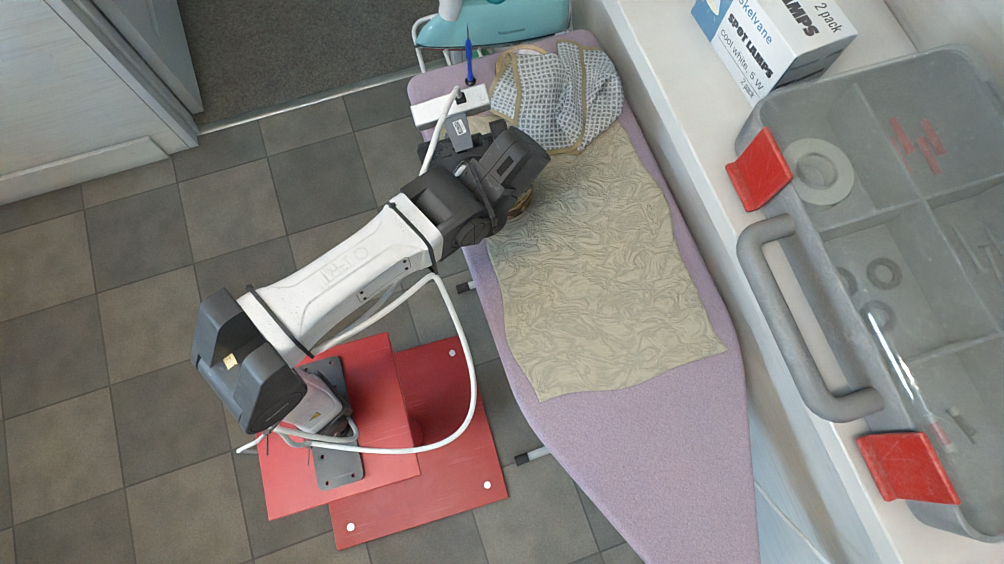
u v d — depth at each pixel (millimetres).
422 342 1723
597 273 872
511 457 1628
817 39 385
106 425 1633
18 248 1789
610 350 836
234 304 464
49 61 1430
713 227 869
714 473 788
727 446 799
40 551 1532
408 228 522
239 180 1874
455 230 536
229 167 1888
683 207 944
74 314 1729
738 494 780
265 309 467
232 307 463
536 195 909
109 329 1717
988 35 406
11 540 1538
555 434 799
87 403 1650
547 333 842
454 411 1652
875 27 466
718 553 757
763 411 902
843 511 775
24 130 1603
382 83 1997
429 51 2042
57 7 1309
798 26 388
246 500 1580
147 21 1727
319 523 1566
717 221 425
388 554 1546
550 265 874
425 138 943
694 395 819
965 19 418
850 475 366
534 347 835
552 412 808
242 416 492
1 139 1605
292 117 1950
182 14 2070
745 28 413
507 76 909
